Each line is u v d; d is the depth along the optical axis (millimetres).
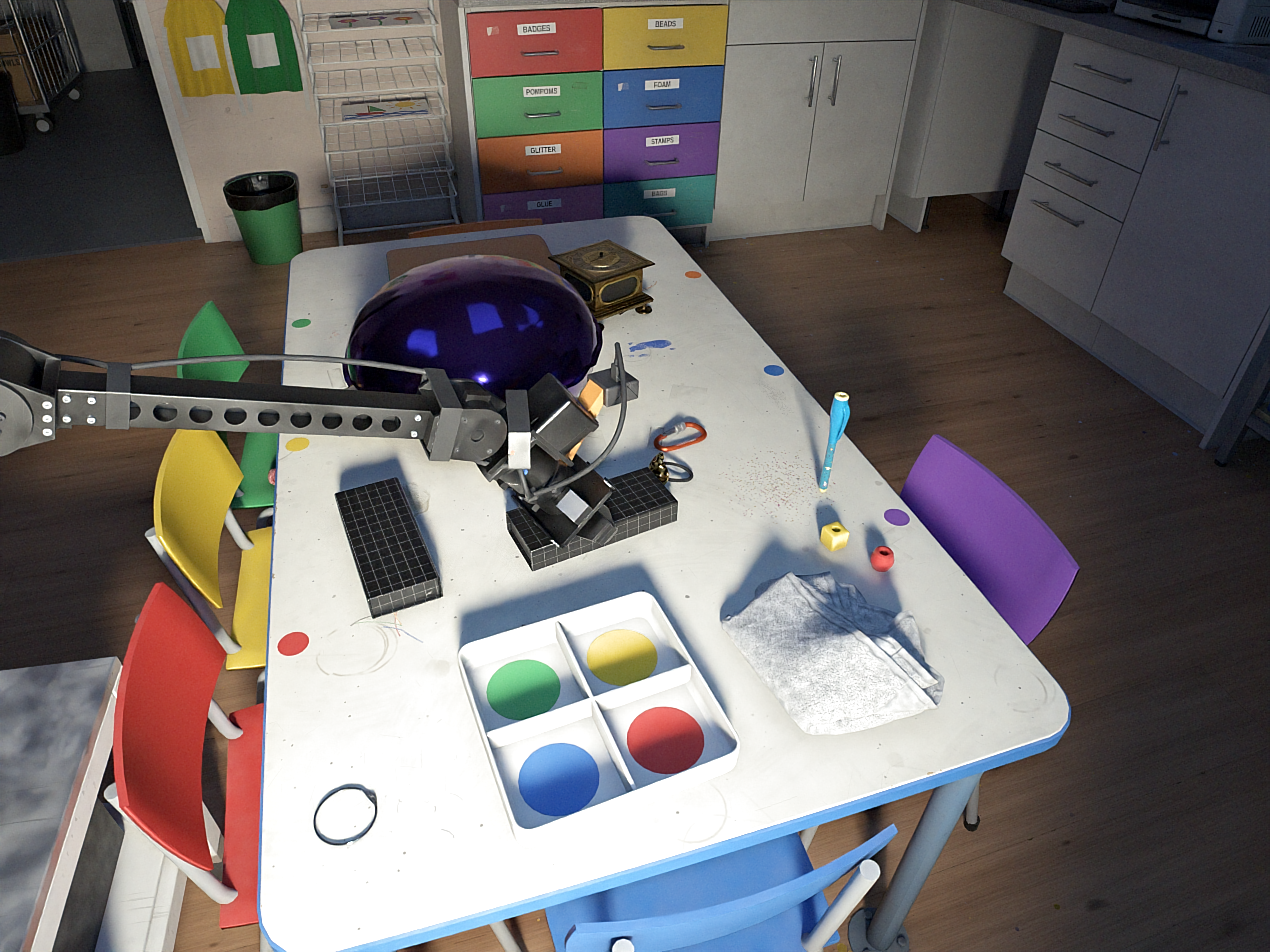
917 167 3135
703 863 929
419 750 742
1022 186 2628
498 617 871
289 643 836
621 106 2717
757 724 771
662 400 1208
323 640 841
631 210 2950
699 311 1434
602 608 850
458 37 2494
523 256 1589
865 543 972
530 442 840
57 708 880
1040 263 2614
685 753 741
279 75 2805
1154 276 2212
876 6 2769
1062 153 2444
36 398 590
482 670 811
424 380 813
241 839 933
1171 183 2108
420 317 1002
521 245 1631
